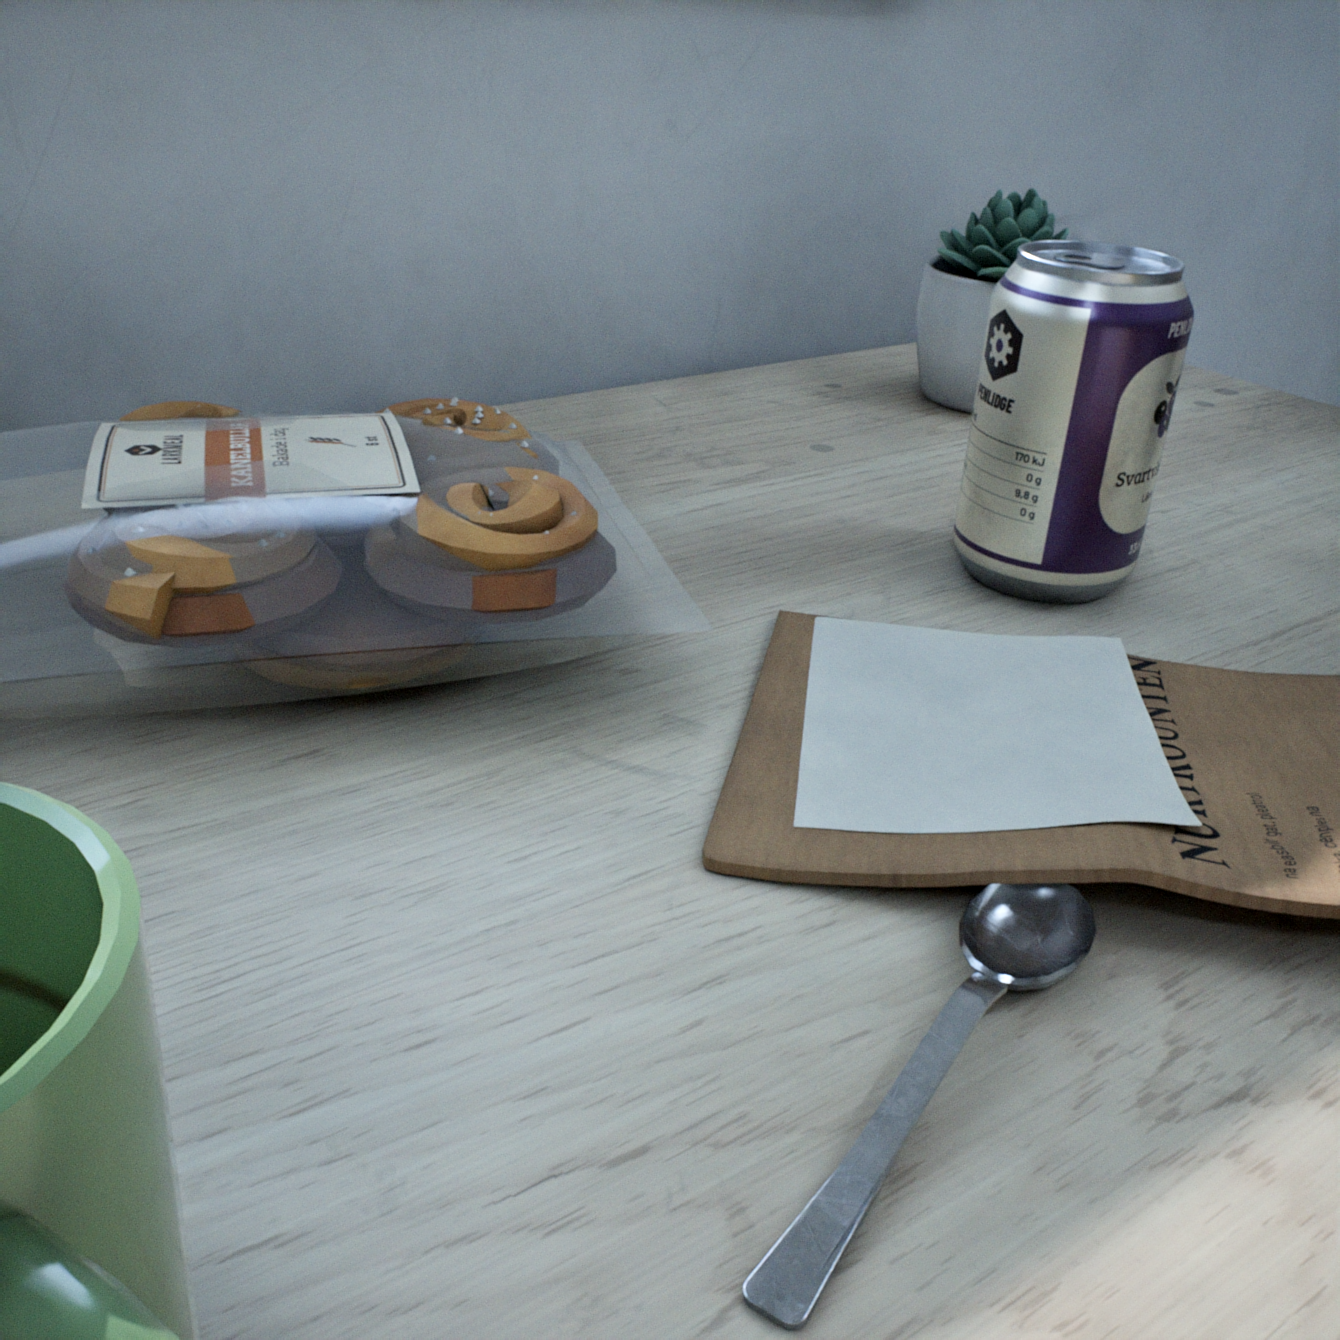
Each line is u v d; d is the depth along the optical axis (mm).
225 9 528
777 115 702
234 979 286
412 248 614
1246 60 907
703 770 369
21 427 547
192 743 369
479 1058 270
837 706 397
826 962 301
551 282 663
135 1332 123
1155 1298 228
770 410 669
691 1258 231
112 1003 143
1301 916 324
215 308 573
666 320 713
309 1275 224
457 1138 251
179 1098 256
